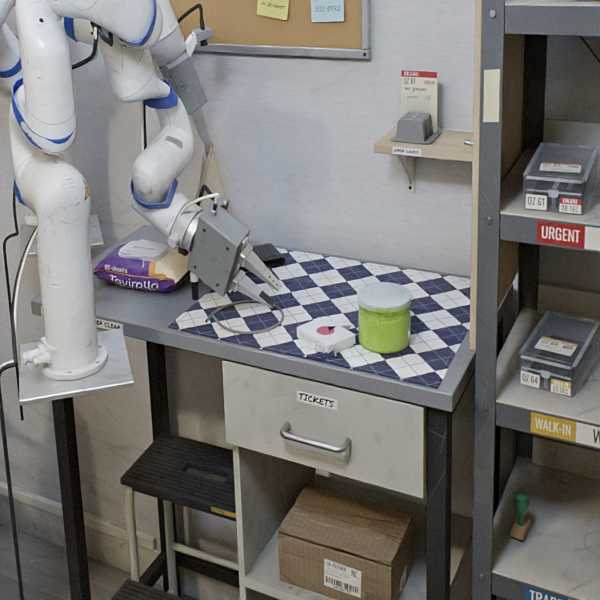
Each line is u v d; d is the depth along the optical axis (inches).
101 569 106.91
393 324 65.18
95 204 96.91
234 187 87.65
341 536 71.82
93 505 107.27
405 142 73.48
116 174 94.58
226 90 85.72
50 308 64.71
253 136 85.35
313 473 86.01
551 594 63.78
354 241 82.47
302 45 80.09
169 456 90.14
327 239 83.81
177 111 69.96
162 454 90.52
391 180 79.37
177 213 70.23
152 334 72.47
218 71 85.70
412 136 72.82
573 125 69.20
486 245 60.59
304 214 84.45
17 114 63.60
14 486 113.68
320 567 71.88
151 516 102.90
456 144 72.05
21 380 65.48
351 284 76.69
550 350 63.99
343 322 70.70
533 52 69.99
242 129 85.78
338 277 78.11
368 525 72.74
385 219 80.46
